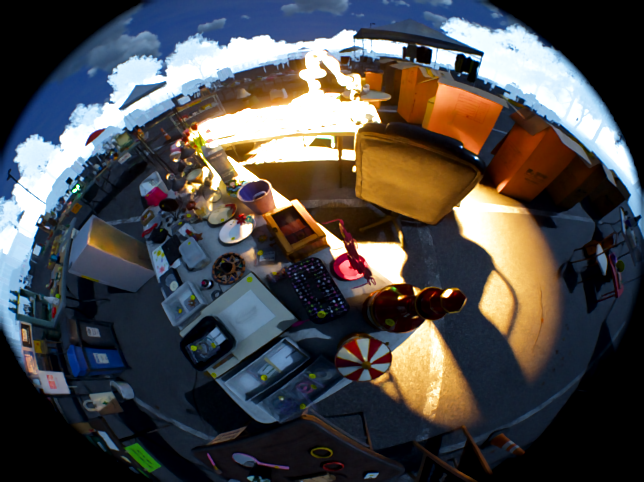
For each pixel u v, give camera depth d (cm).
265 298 56.3
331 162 199.3
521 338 81.4
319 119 117.3
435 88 166.0
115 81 850.9
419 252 136.6
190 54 1130.0
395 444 57.3
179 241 76.3
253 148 237.5
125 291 147.1
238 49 3279.6
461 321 104.4
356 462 22.9
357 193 104.4
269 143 238.6
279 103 343.3
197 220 83.0
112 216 226.1
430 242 139.3
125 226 202.0
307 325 55.2
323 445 29.9
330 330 53.7
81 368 44.9
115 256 105.4
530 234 125.1
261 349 52.2
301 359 49.1
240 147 215.1
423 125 210.7
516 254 119.4
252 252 70.5
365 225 143.9
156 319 129.2
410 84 179.9
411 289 37.9
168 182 233.1
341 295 49.2
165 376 99.4
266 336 50.1
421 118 226.5
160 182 197.4
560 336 62.6
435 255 133.4
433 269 128.2
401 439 59.6
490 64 1016.9
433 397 77.5
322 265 54.3
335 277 62.3
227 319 53.8
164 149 319.5
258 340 49.6
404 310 32.3
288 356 49.7
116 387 71.3
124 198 245.7
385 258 138.0
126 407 67.4
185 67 3282.6
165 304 59.7
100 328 104.0
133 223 200.9
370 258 139.5
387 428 69.0
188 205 81.6
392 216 141.7
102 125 2436.4
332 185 180.6
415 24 179.5
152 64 1042.8
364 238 148.4
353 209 163.4
